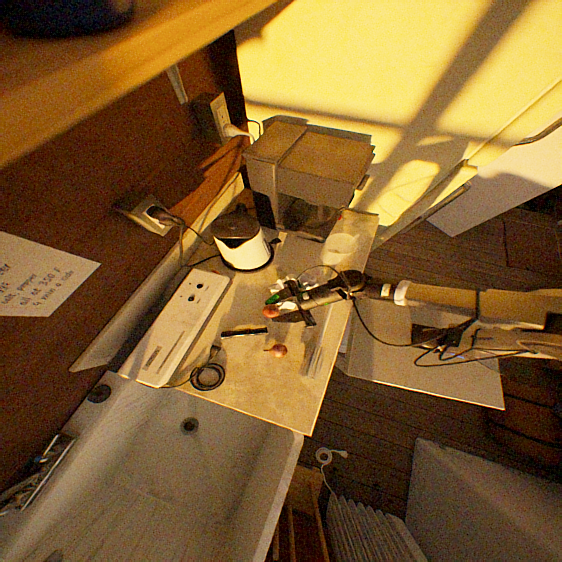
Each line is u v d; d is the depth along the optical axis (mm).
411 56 340
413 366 535
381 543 796
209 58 423
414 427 1151
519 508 706
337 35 341
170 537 560
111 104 303
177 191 504
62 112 97
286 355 528
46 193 280
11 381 343
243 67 424
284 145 428
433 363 539
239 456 696
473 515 741
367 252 673
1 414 353
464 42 310
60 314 370
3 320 297
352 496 1022
